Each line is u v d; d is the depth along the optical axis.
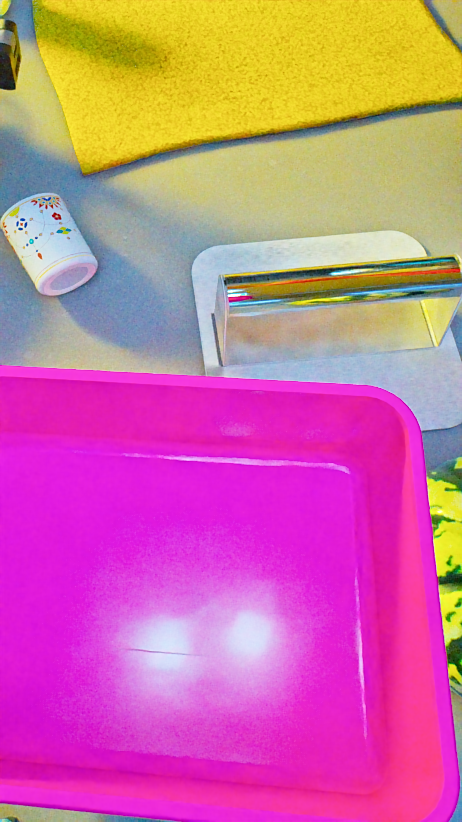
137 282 0.577
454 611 0.383
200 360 0.543
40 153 0.643
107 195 0.618
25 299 0.574
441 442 0.505
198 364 0.541
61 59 0.690
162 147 0.634
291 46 0.685
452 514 0.404
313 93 0.655
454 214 0.593
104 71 0.681
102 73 0.679
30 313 0.568
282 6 0.711
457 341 0.540
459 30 0.689
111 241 0.596
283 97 0.655
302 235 0.590
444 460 0.499
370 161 0.622
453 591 0.388
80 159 0.632
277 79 0.666
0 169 0.637
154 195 0.616
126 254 0.590
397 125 0.639
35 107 0.669
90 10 0.721
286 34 0.693
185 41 0.695
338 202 0.604
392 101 0.646
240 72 0.672
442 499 0.412
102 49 0.695
